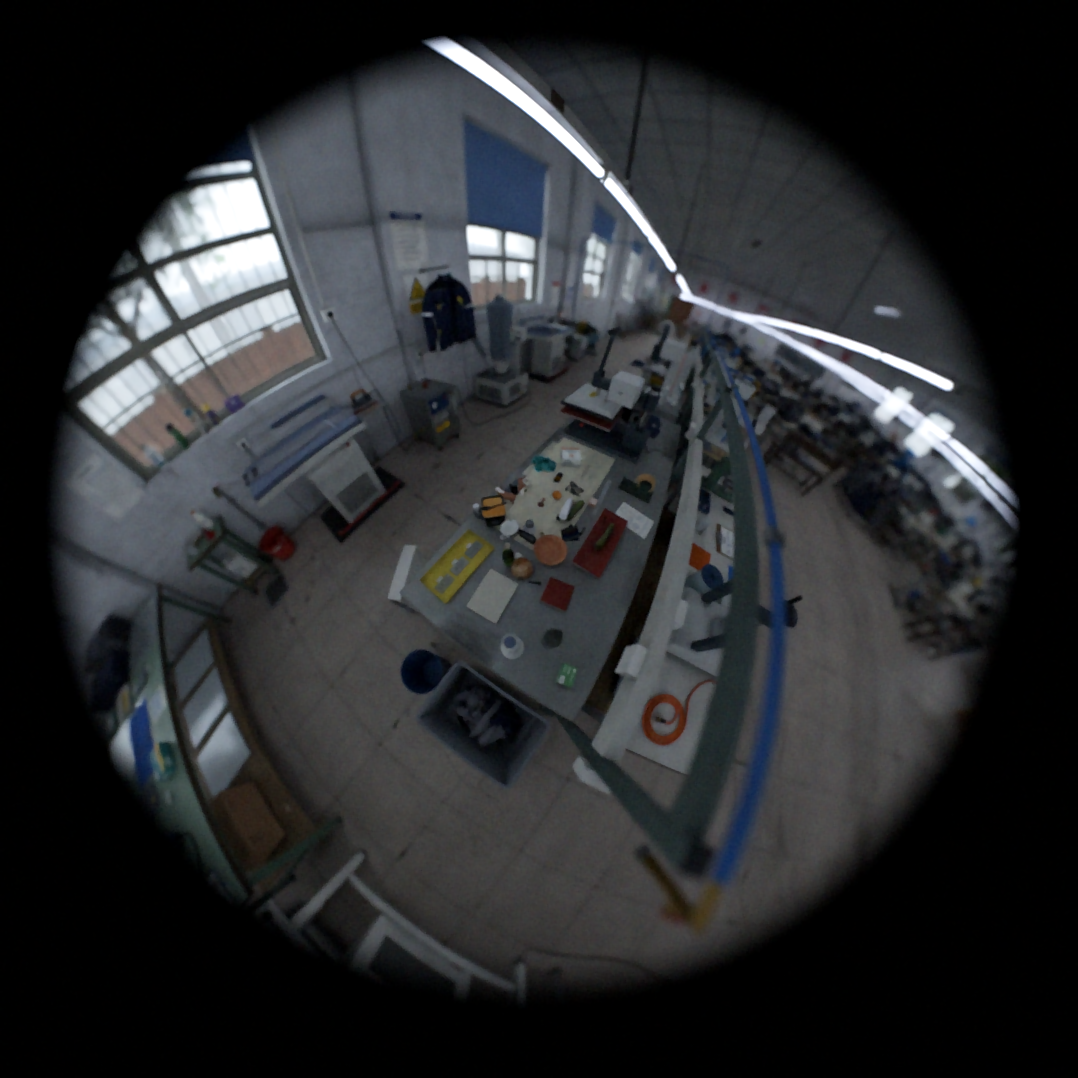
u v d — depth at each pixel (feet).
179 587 2.928
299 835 1.470
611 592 3.194
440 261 5.602
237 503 4.143
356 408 5.297
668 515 6.296
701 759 0.636
